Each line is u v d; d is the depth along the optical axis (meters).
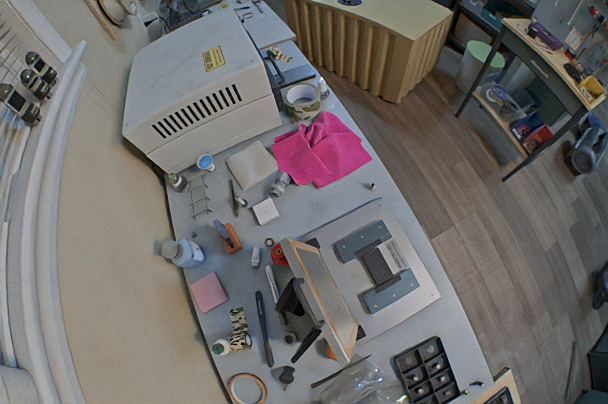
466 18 1.518
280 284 0.521
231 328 0.492
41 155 0.207
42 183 0.225
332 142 0.605
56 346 0.156
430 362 0.423
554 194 1.279
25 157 0.202
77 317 0.221
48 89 0.233
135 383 0.256
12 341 0.106
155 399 0.271
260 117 0.596
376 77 1.524
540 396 0.801
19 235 0.152
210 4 1.137
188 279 0.540
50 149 0.253
